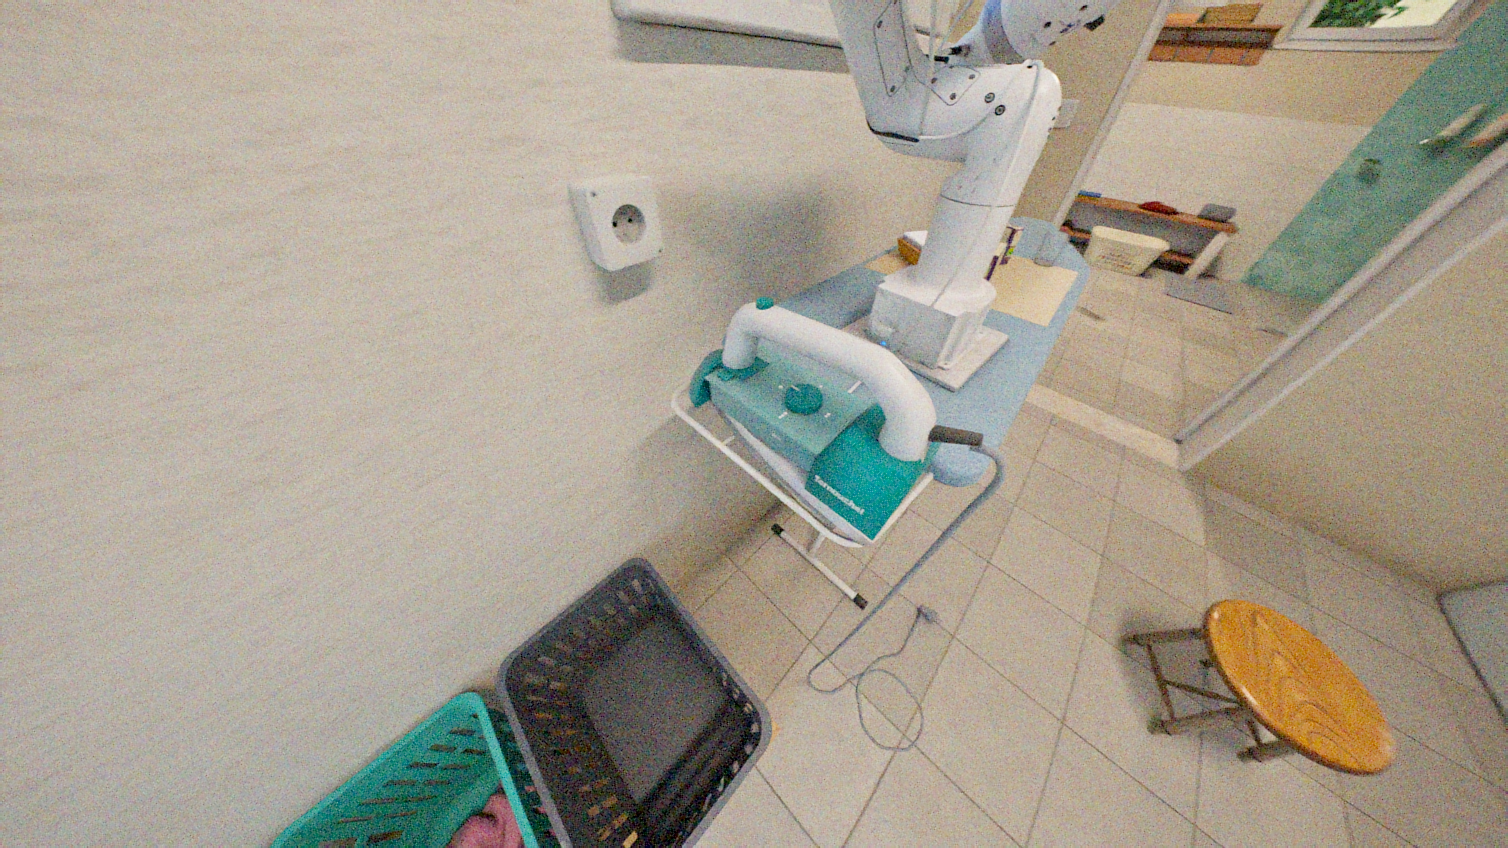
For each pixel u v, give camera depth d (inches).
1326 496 41.81
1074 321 89.32
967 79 11.64
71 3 5.24
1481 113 68.52
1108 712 31.79
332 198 8.88
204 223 7.48
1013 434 59.69
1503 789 25.33
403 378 12.11
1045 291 23.74
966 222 13.76
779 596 40.87
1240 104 93.82
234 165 7.42
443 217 10.83
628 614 30.98
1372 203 84.60
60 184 5.89
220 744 12.67
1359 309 35.33
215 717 12.15
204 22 6.23
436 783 24.87
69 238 6.21
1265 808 25.71
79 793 9.99
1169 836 25.21
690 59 13.70
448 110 9.69
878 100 12.30
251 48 6.81
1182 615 37.81
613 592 27.78
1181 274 115.64
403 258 10.60
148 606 9.51
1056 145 45.76
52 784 9.44
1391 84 74.60
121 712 9.96
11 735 8.43
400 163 9.52
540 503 19.48
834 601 40.39
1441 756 26.90
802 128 19.72
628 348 18.71
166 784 11.77
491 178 11.22
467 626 19.83
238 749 13.29
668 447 25.53
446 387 13.29
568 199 13.19
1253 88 90.63
